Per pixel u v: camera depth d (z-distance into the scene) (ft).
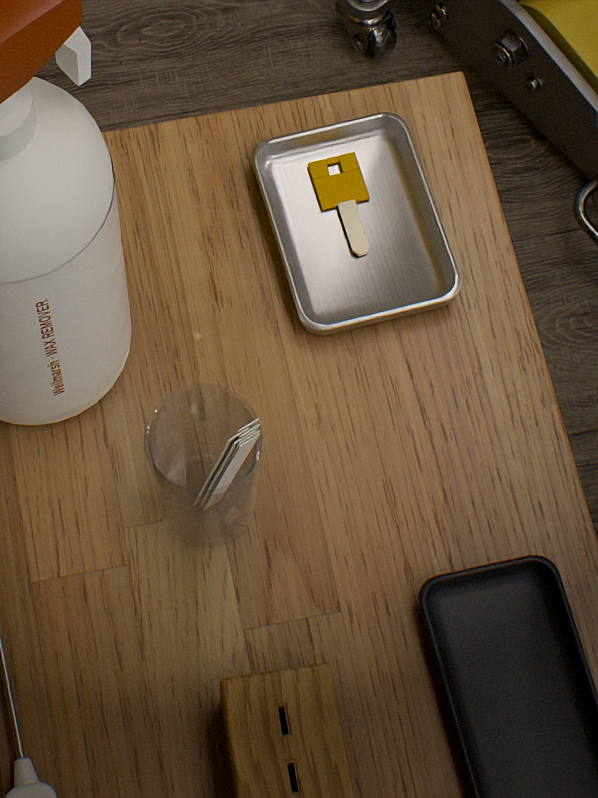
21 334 2.910
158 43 7.004
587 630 3.037
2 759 2.967
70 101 2.798
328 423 3.194
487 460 3.161
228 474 2.884
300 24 7.028
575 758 2.943
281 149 3.392
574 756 2.944
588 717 2.962
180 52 6.985
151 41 7.008
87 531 3.121
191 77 6.938
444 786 2.938
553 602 3.039
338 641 3.036
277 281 3.308
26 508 3.140
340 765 2.850
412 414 3.198
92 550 3.107
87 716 2.993
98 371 3.115
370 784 2.941
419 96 3.462
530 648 3.016
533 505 3.127
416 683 3.006
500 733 2.961
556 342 6.464
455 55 6.958
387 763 2.954
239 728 2.876
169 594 3.073
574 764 2.939
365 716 2.985
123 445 3.184
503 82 6.740
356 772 2.949
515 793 2.922
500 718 2.971
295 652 3.030
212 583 3.080
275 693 2.897
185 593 3.074
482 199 3.370
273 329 3.269
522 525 3.113
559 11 6.433
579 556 3.089
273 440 3.183
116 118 6.870
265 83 6.922
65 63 2.740
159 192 3.387
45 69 6.964
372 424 3.192
